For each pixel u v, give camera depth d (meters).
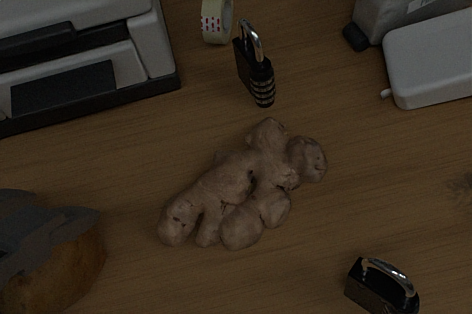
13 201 0.364
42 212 0.323
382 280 0.360
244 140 0.468
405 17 0.495
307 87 0.512
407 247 0.426
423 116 0.481
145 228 0.462
